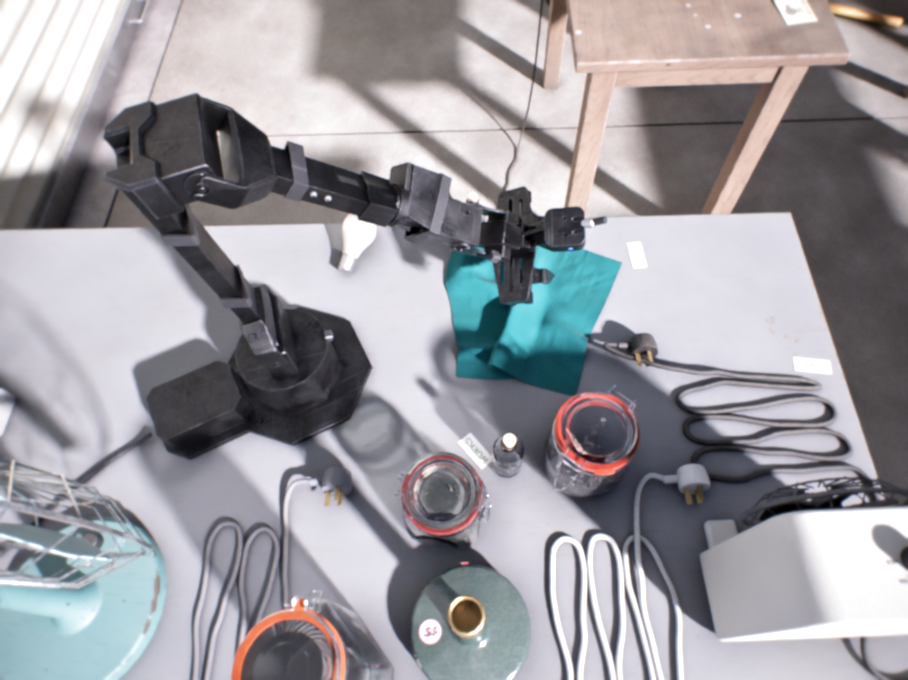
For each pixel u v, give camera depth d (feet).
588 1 4.445
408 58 7.800
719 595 2.259
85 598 2.392
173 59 7.932
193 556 2.575
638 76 4.433
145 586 2.457
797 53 4.109
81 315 3.160
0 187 5.897
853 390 5.489
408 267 3.236
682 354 2.945
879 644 2.343
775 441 2.728
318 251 3.305
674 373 2.899
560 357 2.953
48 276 3.283
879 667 2.308
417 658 2.281
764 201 6.530
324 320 3.063
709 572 2.340
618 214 6.512
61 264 3.318
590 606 2.435
